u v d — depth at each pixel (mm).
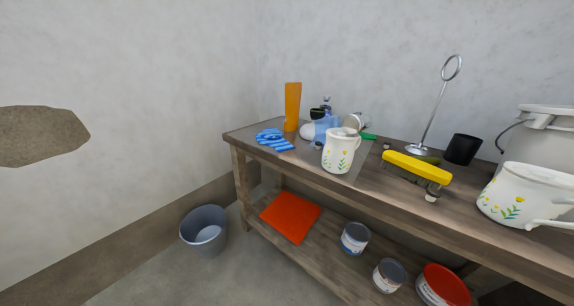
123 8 486
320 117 622
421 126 595
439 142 568
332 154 393
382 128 701
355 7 601
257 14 937
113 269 693
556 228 231
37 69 373
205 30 749
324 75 801
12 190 390
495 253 211
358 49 655
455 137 453
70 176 500
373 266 699
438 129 558
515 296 491
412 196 333
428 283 522
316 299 701
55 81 410
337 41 700
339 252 776
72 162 497
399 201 321
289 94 682
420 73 541
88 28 433
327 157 408
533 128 248
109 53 501
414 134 621
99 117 534
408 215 298
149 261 841
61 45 396
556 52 328
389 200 325
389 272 581
